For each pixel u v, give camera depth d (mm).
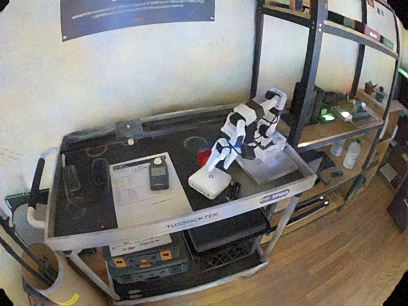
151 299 962
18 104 732
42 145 896
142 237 584
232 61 975
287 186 664
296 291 1160
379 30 1073
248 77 1051
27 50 621
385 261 1132
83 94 843
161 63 884
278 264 1341
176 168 782
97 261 1327
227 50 934
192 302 1154
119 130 824
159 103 992
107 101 902
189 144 883
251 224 989
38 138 867
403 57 1347
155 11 738
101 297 1047
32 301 771
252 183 730
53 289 616
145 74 890
